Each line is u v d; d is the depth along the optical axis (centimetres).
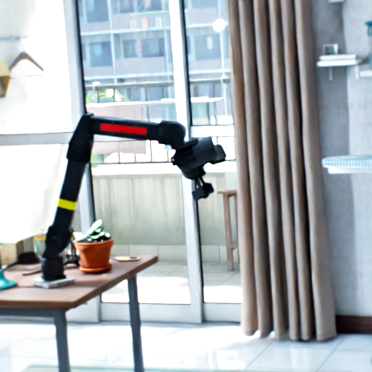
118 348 499.2
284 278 497.2
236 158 483.1
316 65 484.2
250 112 476.4
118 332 526.4
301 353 472.1
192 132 521.2
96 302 543.9
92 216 541.8
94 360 483.2
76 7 528.9
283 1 463.7
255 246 484.0
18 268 324.3
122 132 291.1
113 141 532.6
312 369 449.1
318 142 475.4
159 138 291.1
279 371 447.2
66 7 525.3
